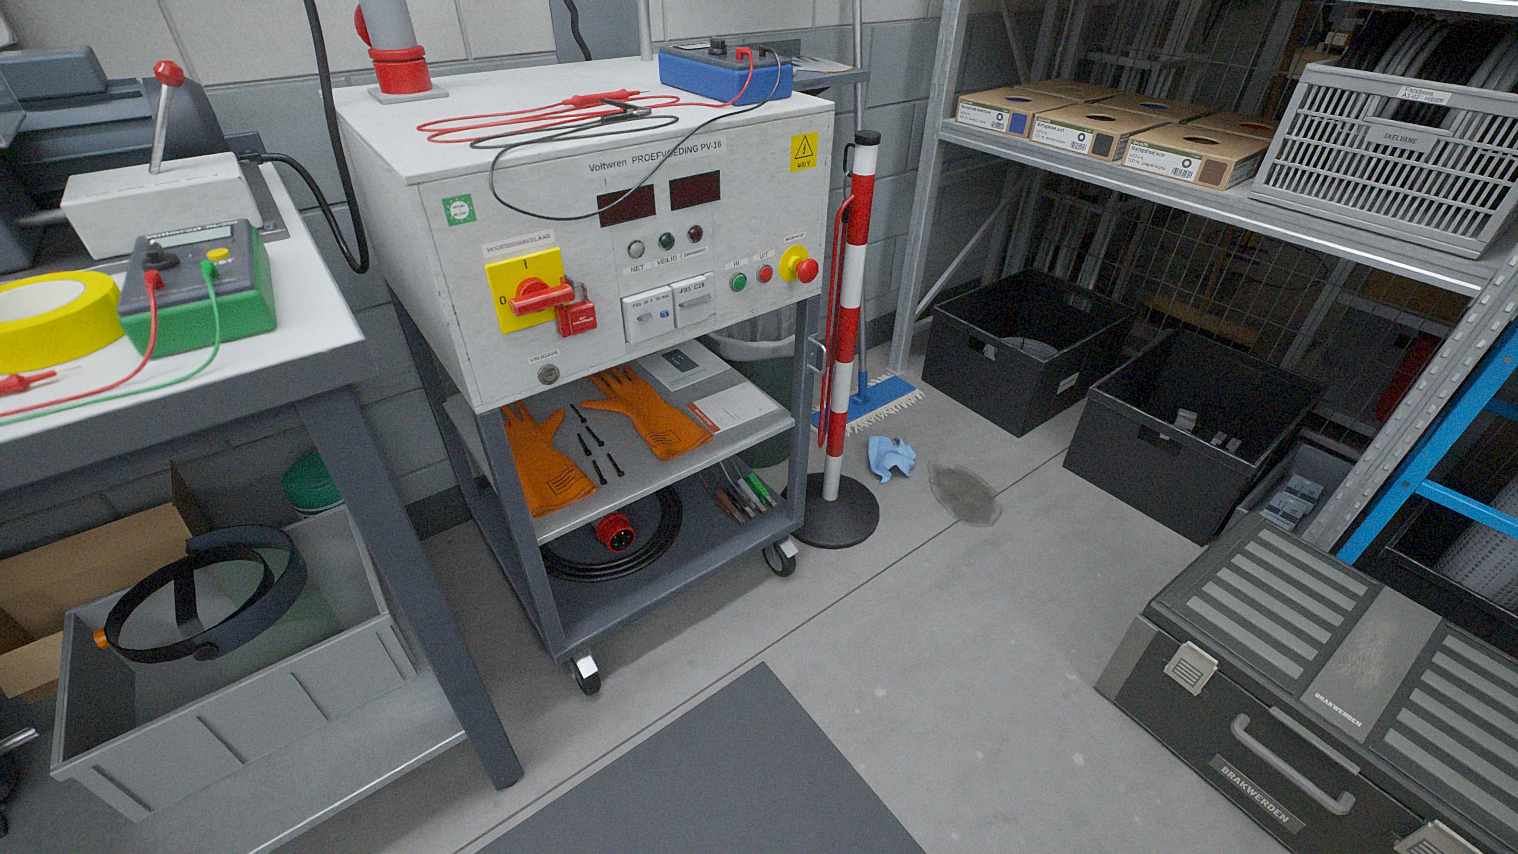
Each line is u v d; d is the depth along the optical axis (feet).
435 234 2.273
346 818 3.574
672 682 4.254
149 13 2.915
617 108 2.886
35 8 2.704
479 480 5.237
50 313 1.778
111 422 1.660
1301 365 6.697
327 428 2.117
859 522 5.262
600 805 3.642
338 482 2.228
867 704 4.151
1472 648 3.421
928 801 3.692
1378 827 3.047
